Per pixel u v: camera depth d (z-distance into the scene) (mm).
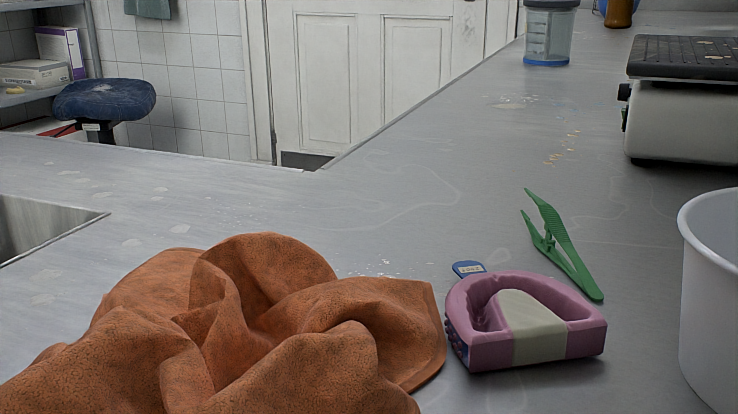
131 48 3092
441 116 855
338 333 306
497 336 334
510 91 998
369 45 2638
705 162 625
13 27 3110
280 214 546
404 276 441
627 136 645
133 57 3106
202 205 567
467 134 773
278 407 272
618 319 389
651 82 658
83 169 662
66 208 564
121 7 3031
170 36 2983
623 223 522
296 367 284
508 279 390
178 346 297
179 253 454
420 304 371
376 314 348
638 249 477
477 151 708
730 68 581
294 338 286
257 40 2807
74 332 381
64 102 2594
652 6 2171
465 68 2519
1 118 3115
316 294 356
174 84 3069
